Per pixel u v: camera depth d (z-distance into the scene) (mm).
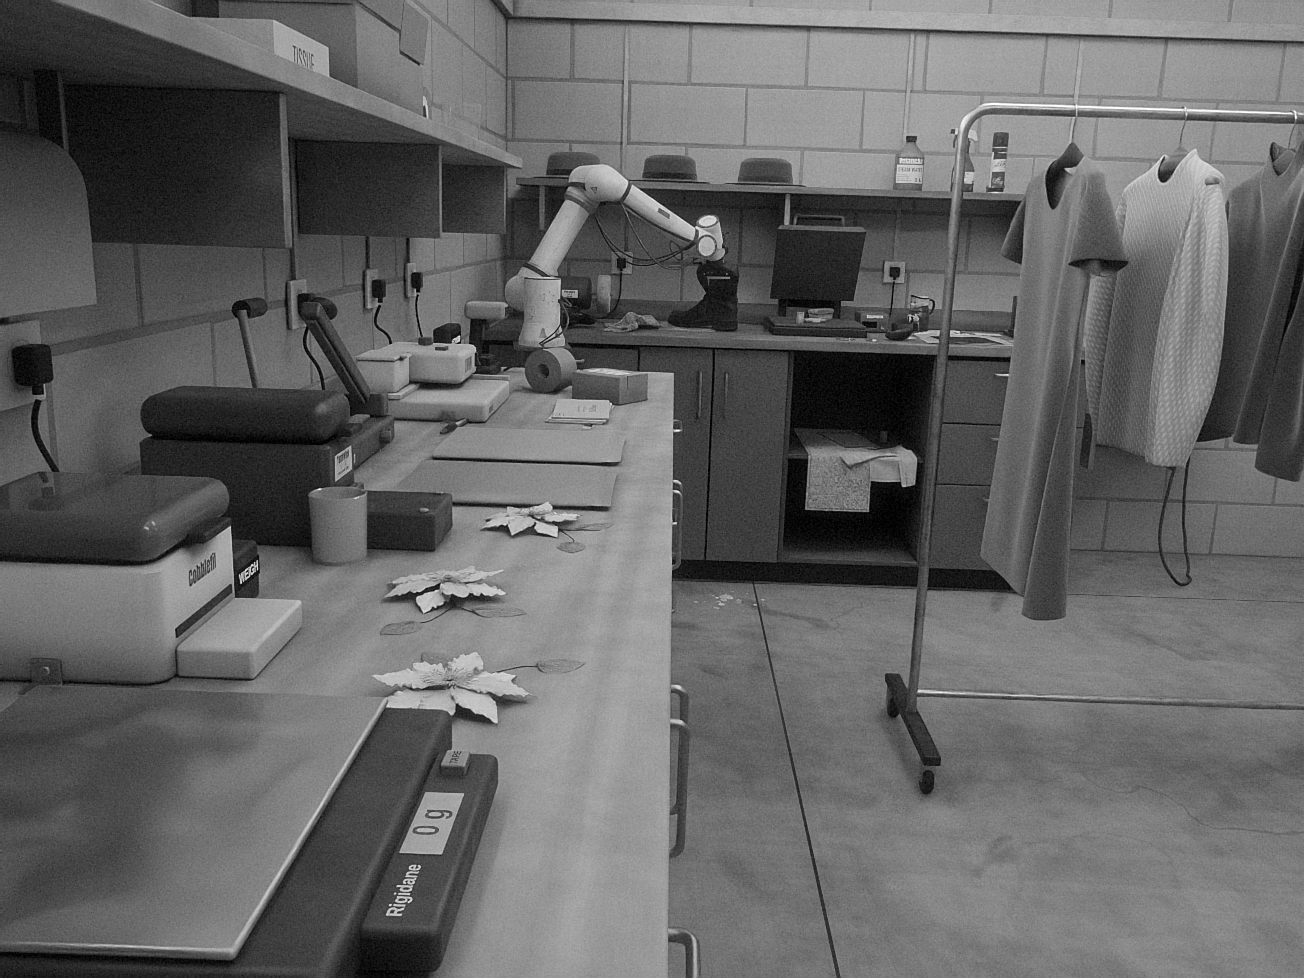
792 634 3680
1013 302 4389
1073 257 2364
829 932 2129
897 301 4547
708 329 4190
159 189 1209
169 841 611
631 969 595
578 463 1829
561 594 1187
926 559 2751
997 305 4544
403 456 1838
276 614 1020
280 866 591
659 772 810
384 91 1641
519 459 1814
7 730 733
